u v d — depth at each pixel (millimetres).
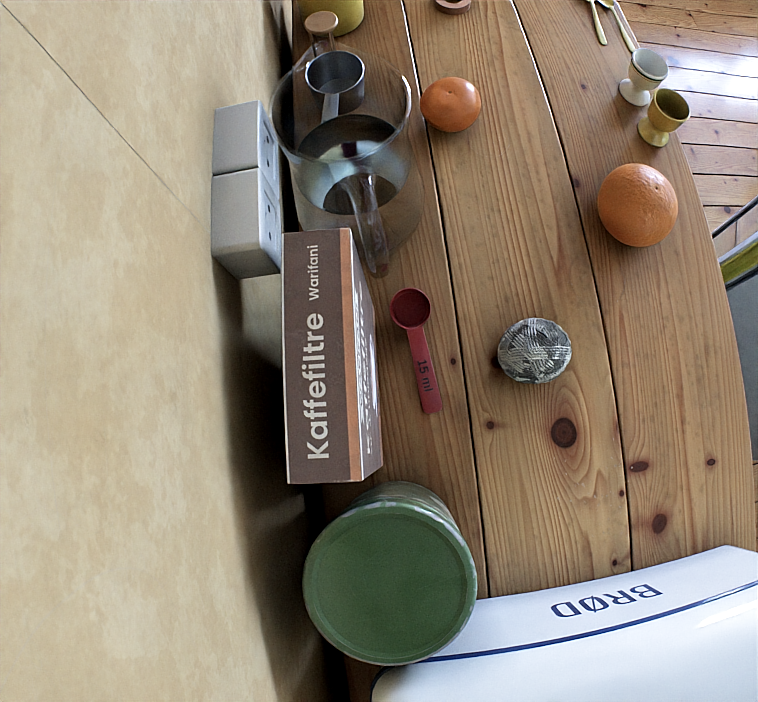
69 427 138
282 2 579
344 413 276
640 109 513
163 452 202
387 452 459
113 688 124
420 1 550
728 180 1407
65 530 125
